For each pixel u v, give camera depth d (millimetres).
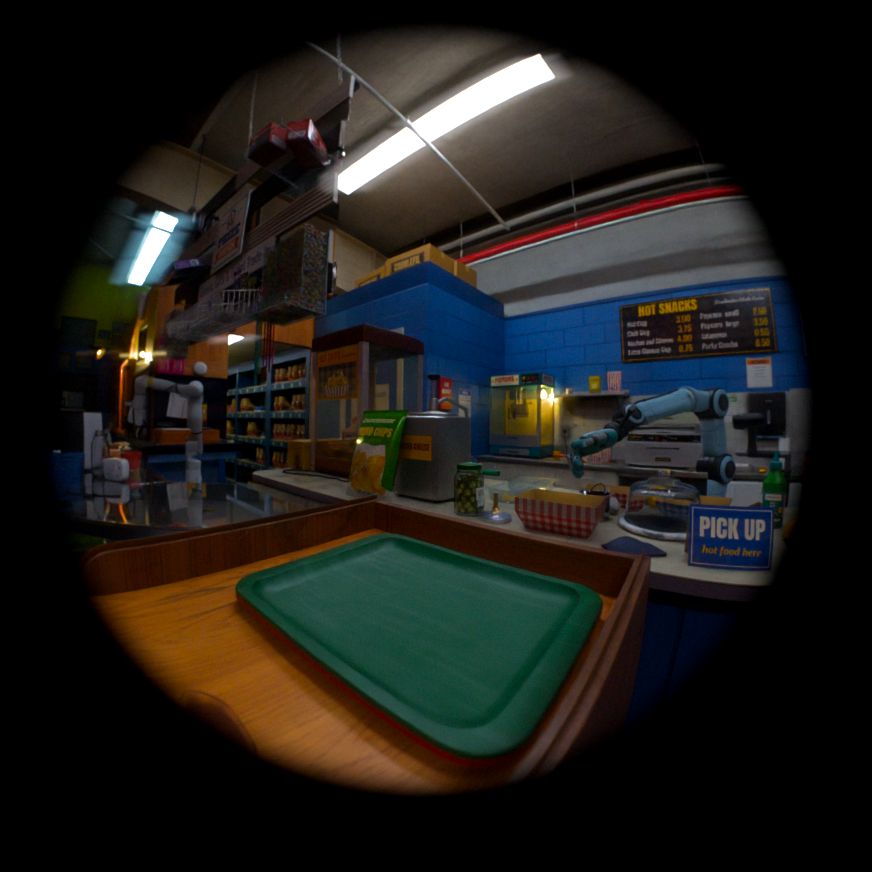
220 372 3196
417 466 1060
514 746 193
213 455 2573
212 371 3137
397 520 713
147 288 5828
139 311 3241
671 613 534
